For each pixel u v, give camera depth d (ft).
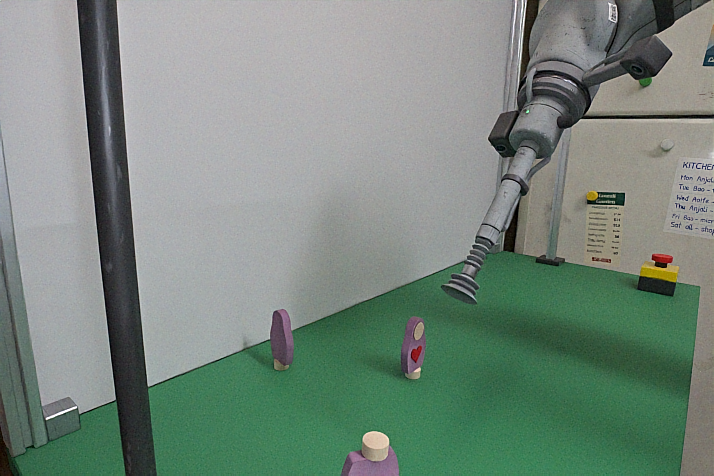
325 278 2.368
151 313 1.628
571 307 2.671
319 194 2.228
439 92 2.978
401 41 2.556
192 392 1.643
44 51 1.239
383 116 2.537
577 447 1.389
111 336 0.784
